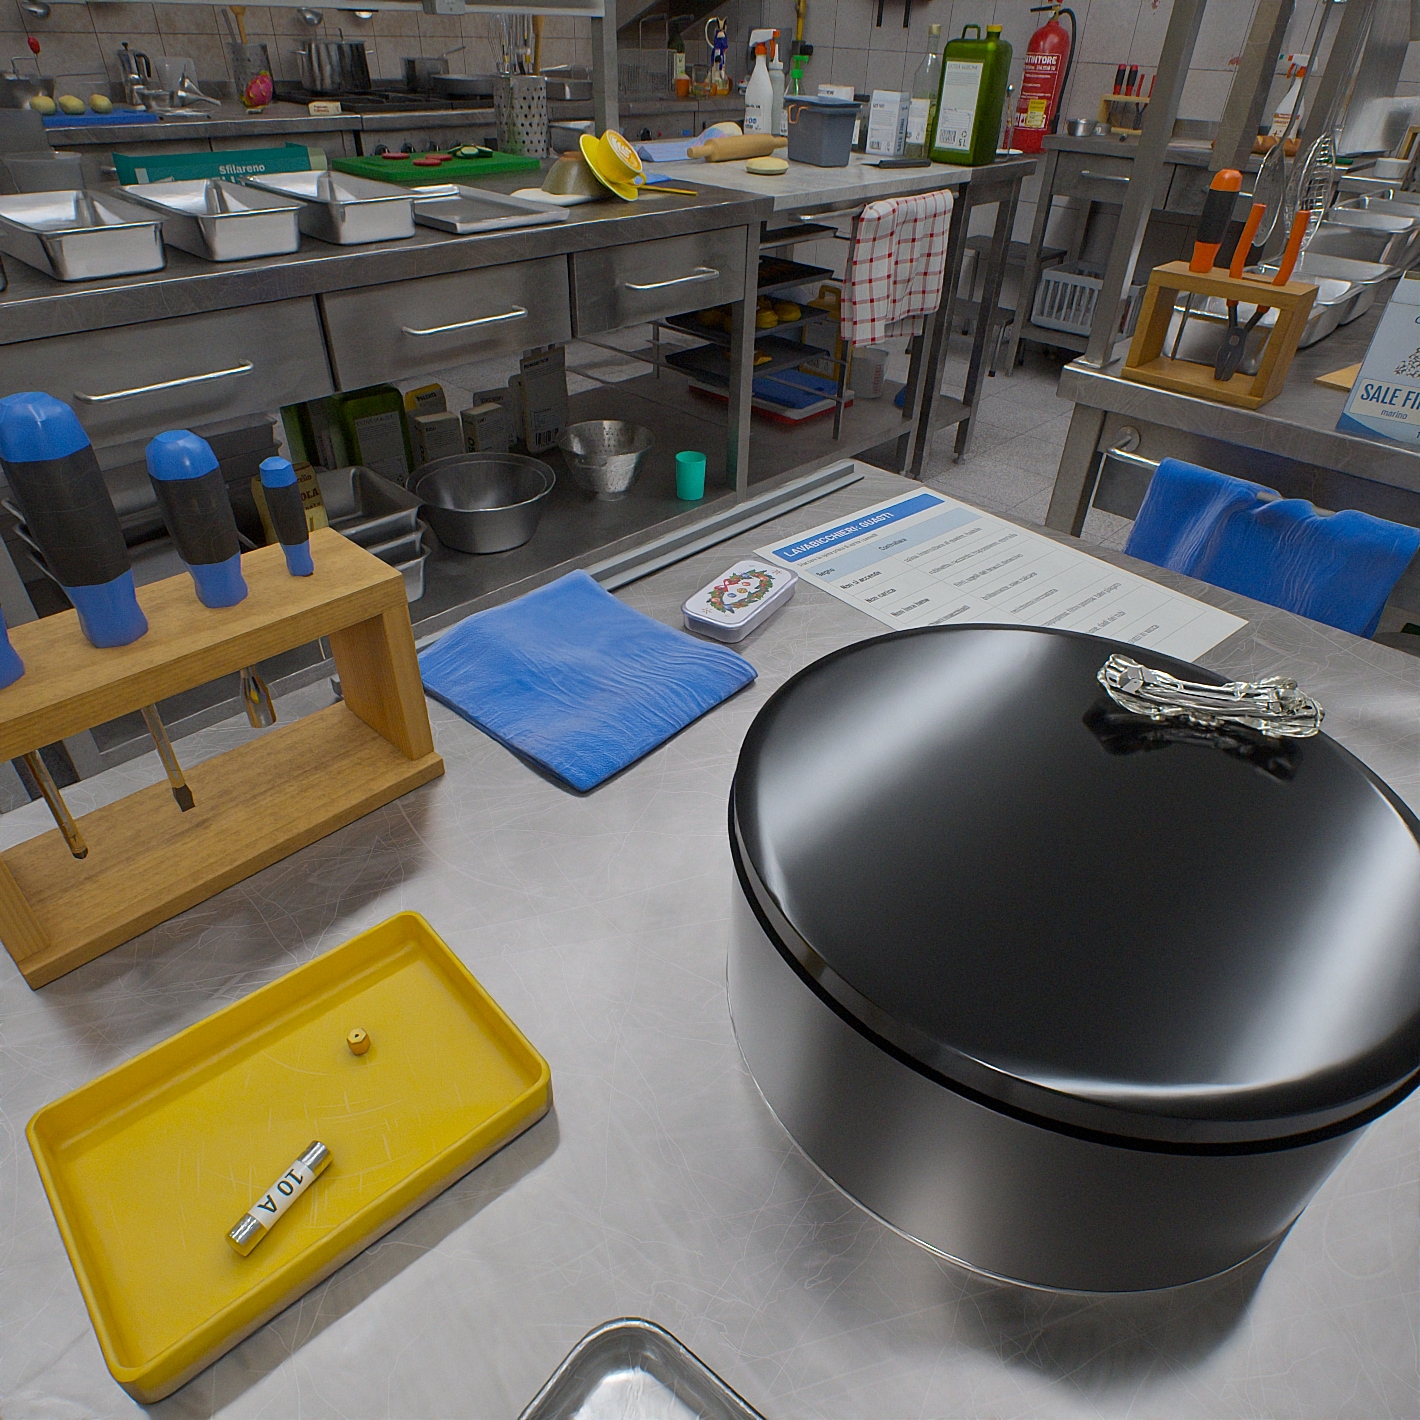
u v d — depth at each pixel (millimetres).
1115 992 280
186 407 1358
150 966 410
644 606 670
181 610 419
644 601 676
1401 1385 297
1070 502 1264
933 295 2496
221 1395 285
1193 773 364
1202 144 3319
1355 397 995
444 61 3674
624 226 1762
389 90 3649
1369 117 1350
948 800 347
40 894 425
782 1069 342
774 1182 342
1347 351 1267
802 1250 324
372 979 404
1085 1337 305
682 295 1955
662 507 2293
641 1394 286
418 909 440
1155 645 647
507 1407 285
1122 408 1147
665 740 548
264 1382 288
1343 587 1014
